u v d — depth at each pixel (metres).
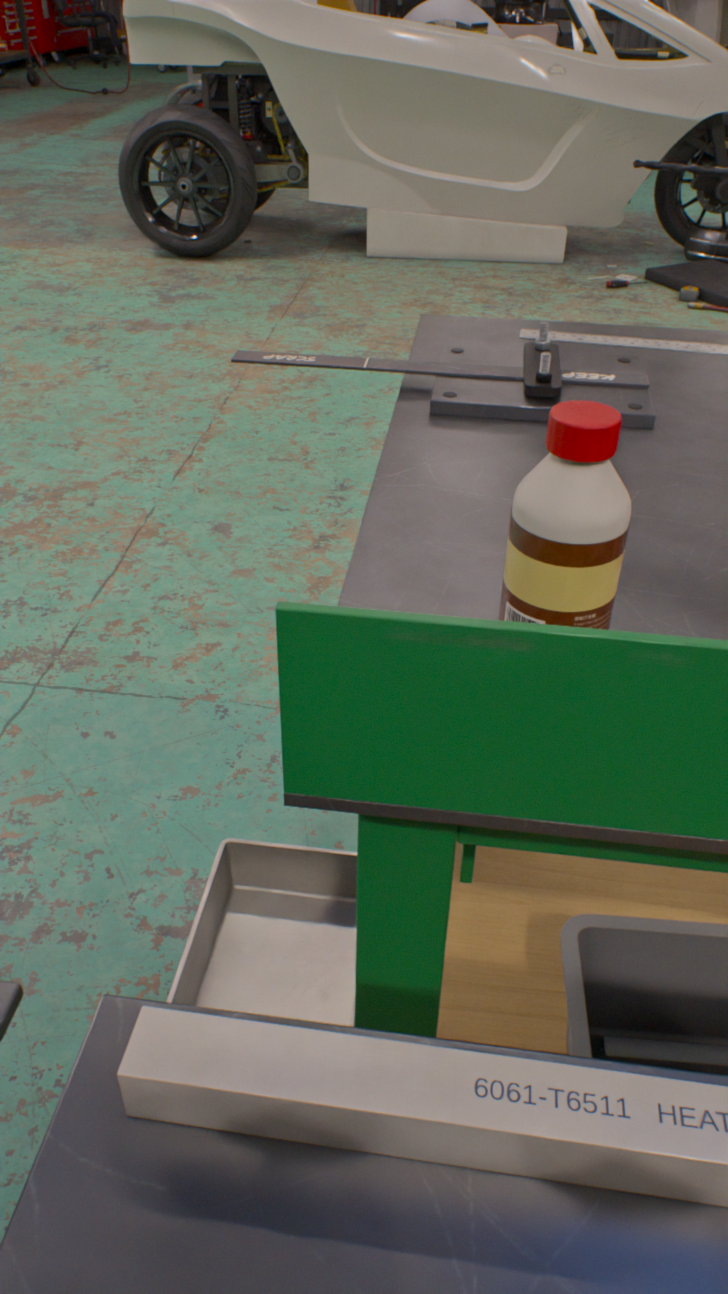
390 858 0.497
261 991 1.381
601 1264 0.283
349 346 3.633
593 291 4.267
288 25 4.071
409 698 0.396
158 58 4.309
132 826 1.642
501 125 4.298
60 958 1.426
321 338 3.703
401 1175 0.302
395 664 0.387
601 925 1.033
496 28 4.427
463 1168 0.304
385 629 0.378
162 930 1.469
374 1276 0.279
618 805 0.415
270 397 3.211
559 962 1.196
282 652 0.391
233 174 4.352
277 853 1.485
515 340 0.951
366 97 4.246
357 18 4.052
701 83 4.184
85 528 2.475
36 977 1.399
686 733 0.387
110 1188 0.298
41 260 4.553
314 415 3.093
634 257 4.754
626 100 4.197
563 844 0.481
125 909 1.500
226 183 4.413
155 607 2.185
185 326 3.796
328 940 1.454
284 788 0.436
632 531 0.641
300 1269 0.280
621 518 0.450
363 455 2.855
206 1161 0.305
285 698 0.405
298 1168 0.303
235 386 3.287
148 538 2.438
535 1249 0.286
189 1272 0.279
